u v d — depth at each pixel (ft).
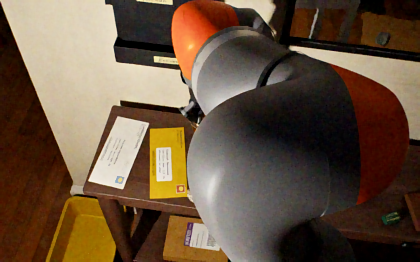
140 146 4.536
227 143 1.298
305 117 1.291
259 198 1.301
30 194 7.111
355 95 1.358
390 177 1.390
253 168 1.273
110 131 4.639
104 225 6.818
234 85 1.795
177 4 3.671
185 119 4.753
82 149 5.941
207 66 1.905
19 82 8.527
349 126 1.290
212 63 1.888
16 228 6.759
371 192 1.382
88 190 4.225
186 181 4.300
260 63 1.759
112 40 4.313
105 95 4.983
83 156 6.077
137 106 5.051
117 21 4.107
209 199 1.345
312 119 1.289
